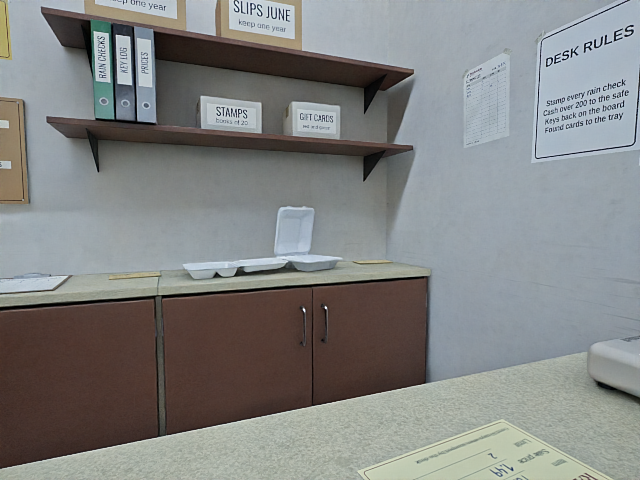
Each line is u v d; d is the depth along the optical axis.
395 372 1.509
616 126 0.910
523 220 1.157
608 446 0.271
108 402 1.133
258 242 1.656
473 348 1.364
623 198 0.901
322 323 1.377
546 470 0.245
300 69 1.557
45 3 1.321
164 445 0.273
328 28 1.710
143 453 0.264
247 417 1.296
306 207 1.636
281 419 0.308
